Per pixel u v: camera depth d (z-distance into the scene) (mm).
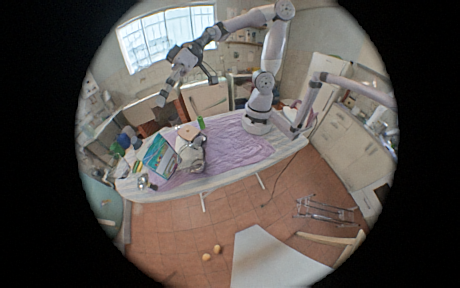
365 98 570
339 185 835
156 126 1681
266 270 116
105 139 758
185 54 132
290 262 110
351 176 678
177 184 242
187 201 857
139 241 369
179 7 568
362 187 493
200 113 1597
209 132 407
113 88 763
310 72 987
